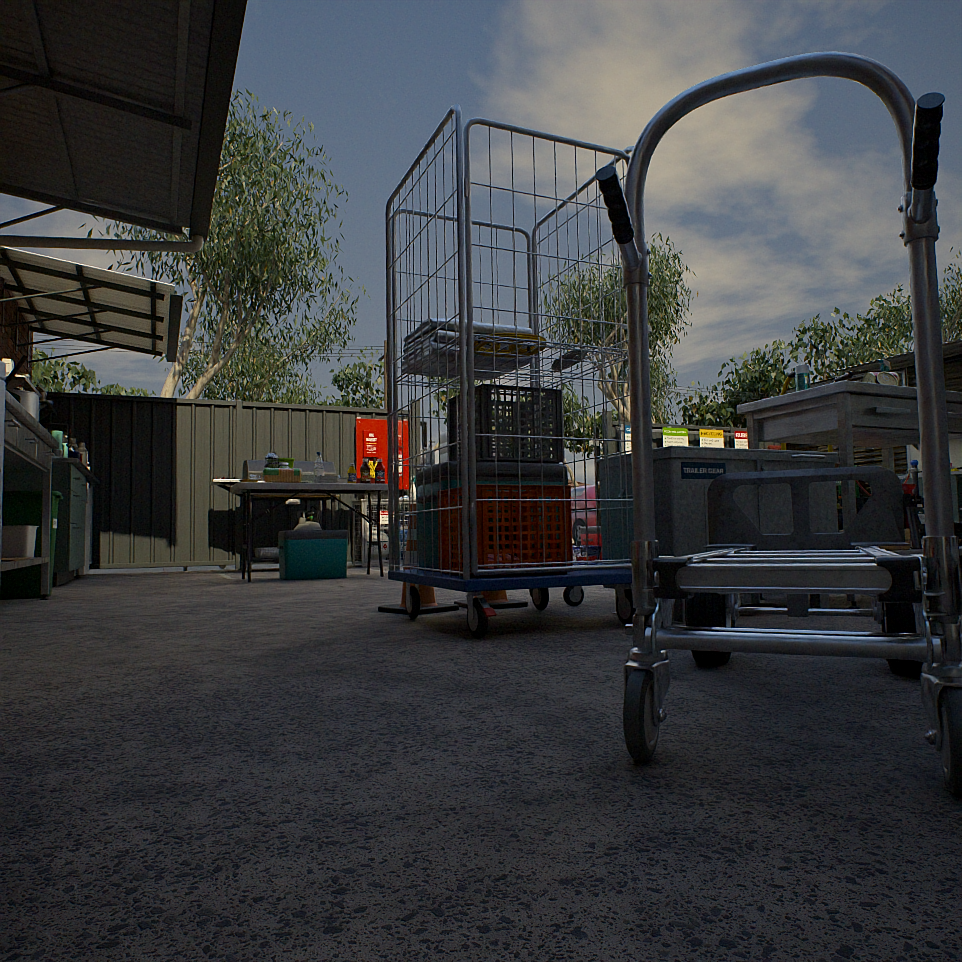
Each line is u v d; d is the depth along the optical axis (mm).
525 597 3715
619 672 1677
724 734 1148
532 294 3265
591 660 1843
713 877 673
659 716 1019
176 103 3415
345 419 8385
